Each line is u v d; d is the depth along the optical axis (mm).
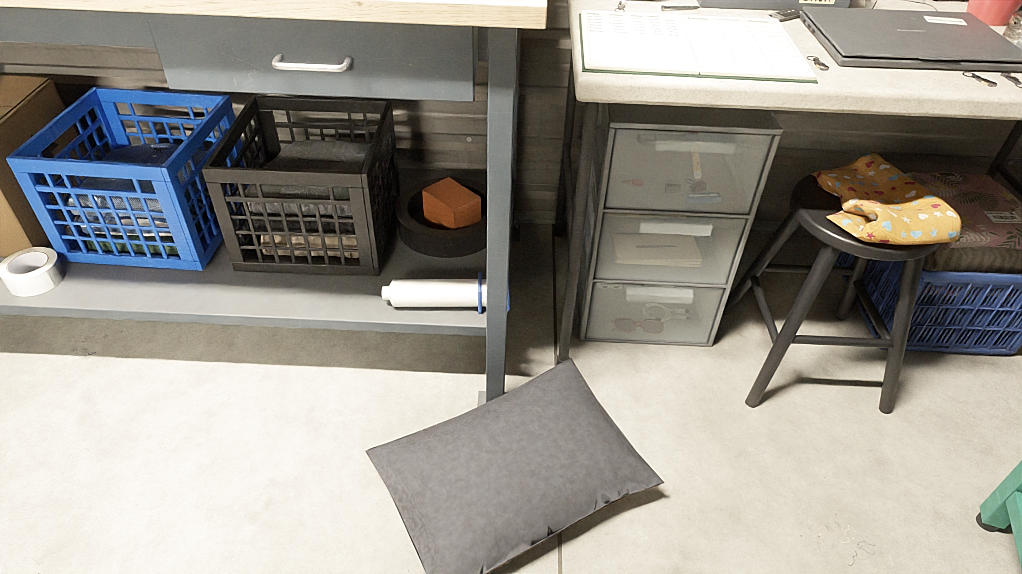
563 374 1440
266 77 994
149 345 1629
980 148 1845
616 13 1295
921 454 1454
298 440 1436
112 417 1467
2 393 1508
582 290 1811
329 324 1437
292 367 1589
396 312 1451
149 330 1666
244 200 1391
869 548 1288
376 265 1497
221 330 1673
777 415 1523
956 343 1662
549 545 1275
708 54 1157
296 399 1518
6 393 1508
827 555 1275
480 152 1909
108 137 1652
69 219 1448
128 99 1600
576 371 1467
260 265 1504
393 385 1557
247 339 1653
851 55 1144
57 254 1514
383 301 1476
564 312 1495
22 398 1499
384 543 1268
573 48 1221
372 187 1427
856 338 1443
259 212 1474
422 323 1428
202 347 1629
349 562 1239
